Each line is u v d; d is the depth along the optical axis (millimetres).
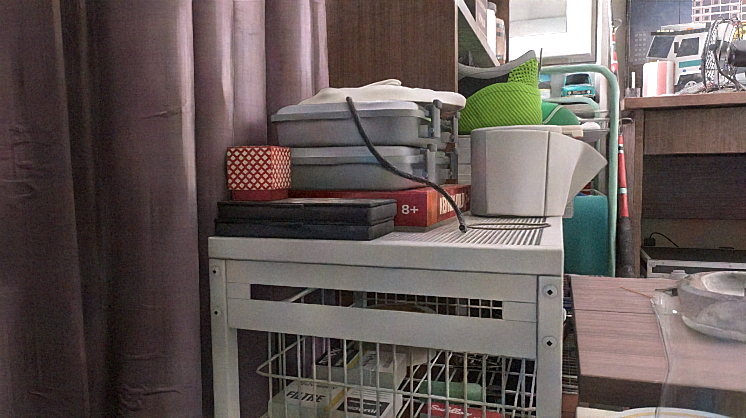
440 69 716
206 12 451
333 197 475
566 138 581
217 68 455
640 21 1639
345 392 430
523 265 348
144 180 411
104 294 456
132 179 413
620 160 1119
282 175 452
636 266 1262
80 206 446
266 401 563
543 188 557
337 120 471
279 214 415
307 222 406
